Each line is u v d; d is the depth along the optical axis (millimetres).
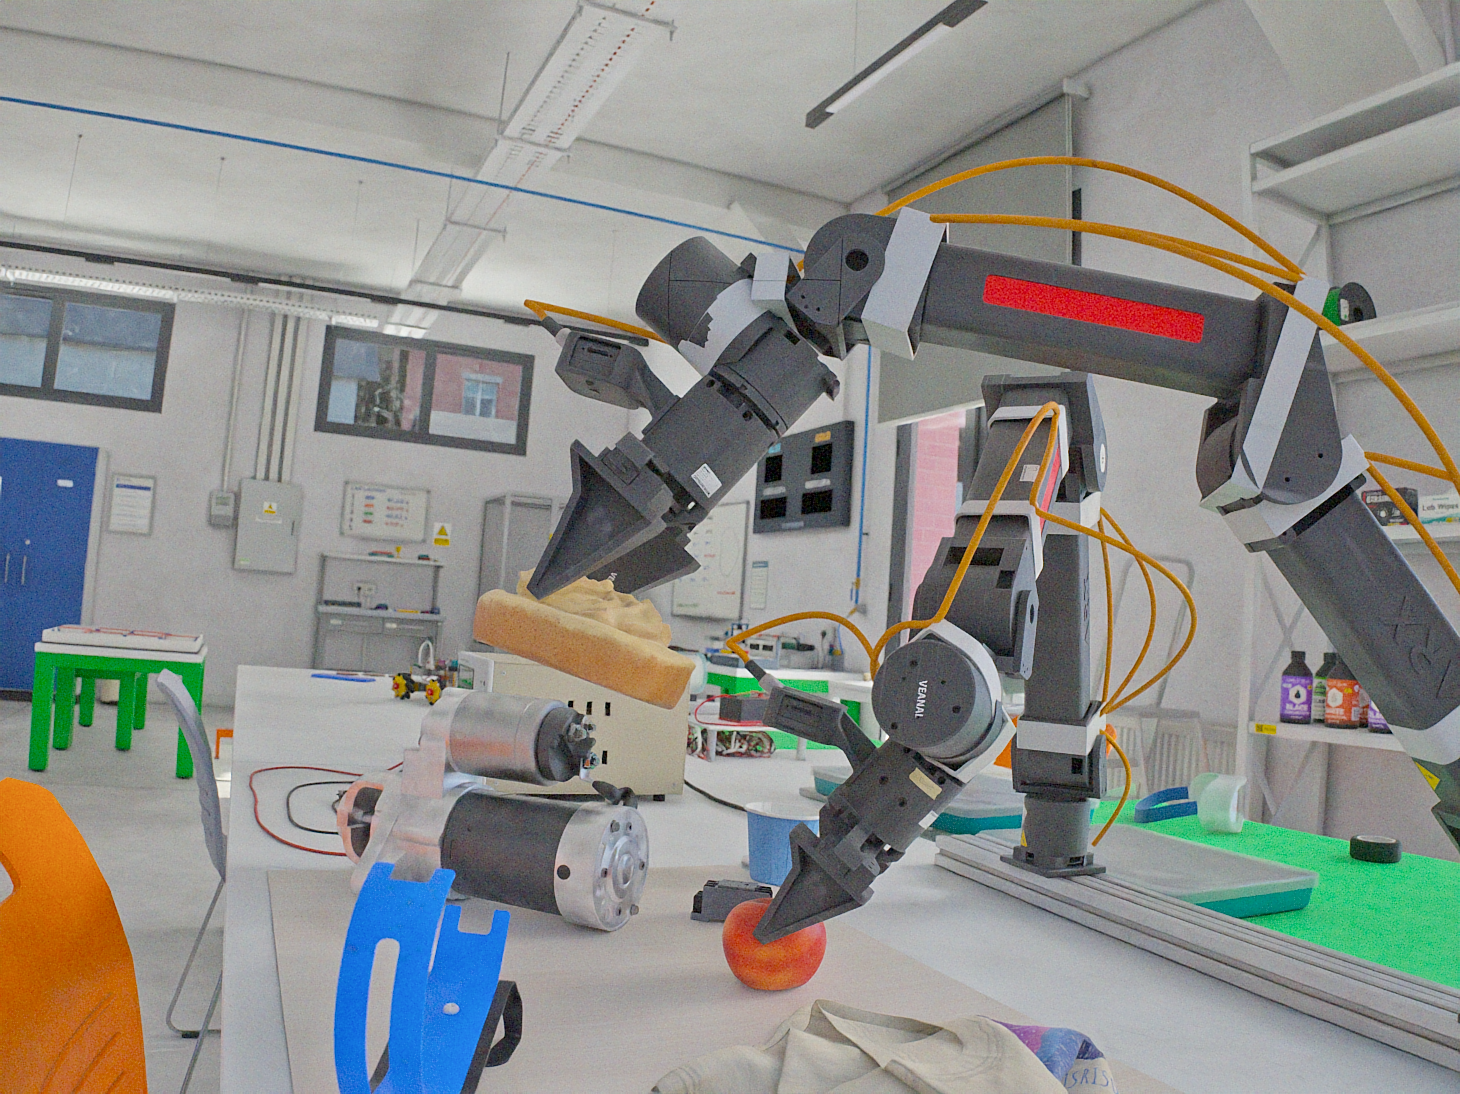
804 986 675
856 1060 496
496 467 9043
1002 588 672
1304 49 3019
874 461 5787
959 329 581
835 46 4487
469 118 5359
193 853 3628
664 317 609
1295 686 2881
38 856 816
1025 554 678
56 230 7340
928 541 5642
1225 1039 594
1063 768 903
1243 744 2956
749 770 1836
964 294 577
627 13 3580
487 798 811
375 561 8586
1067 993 680
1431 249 2940
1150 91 4083
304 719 1875
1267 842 1341
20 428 7490
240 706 1971
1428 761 534
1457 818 528
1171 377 574
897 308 575
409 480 8733
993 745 630
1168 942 762
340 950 668
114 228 7287
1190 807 1403
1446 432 2868
